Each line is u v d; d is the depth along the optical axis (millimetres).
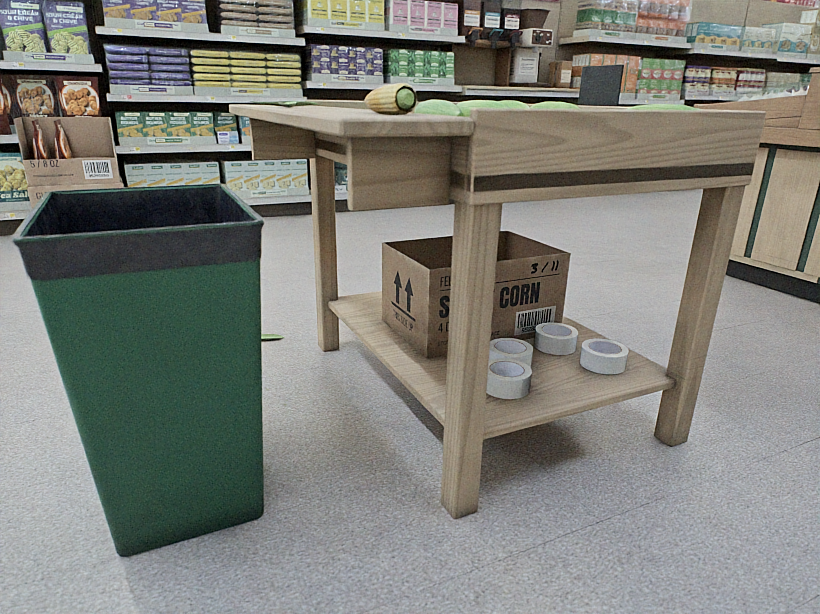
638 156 1038
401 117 847
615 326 2167
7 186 3242
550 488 1258
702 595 993
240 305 956
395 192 927
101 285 849
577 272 2836
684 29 5157
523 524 1150
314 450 1377
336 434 1443
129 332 893
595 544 1102
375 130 805
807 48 5895
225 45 3891
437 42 4280
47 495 1207
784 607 972
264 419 1504
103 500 988
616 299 2462
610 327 2157
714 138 1108
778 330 2159
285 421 1496
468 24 4264
